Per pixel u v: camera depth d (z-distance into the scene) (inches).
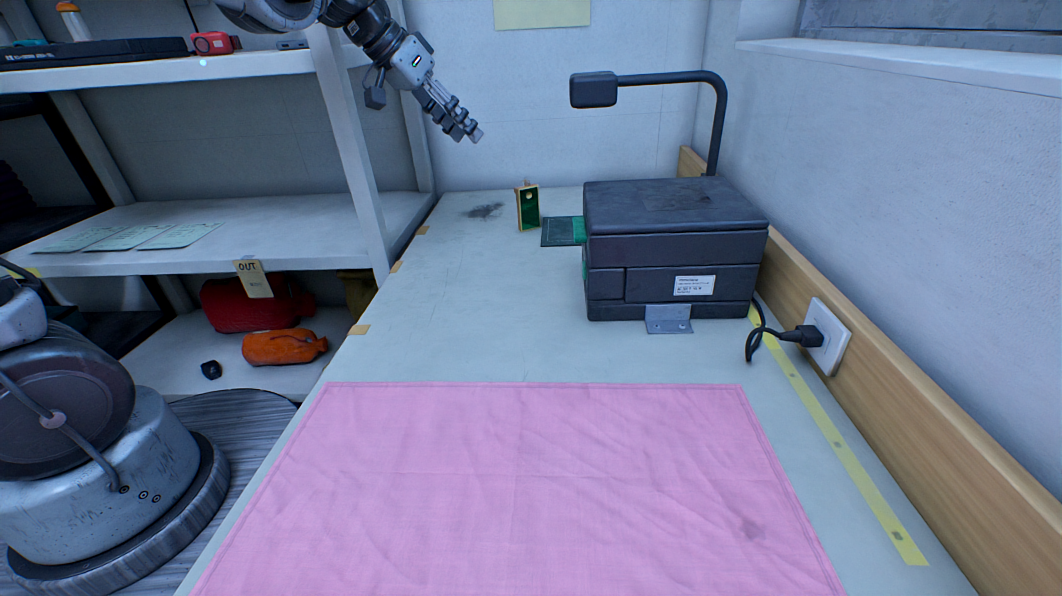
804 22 29.81
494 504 15.52
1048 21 15.08
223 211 44.20
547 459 16.99
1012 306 12.34
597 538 14.30
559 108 41.79
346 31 24.49
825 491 15.20
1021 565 11.09
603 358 21.91
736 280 22.63
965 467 12.60
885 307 17.24
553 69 40.06
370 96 24.69
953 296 14.21
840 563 13.23
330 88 27.00
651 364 21.31
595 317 24.37
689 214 22.05
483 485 16.20
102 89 43.35
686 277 22.69
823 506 14.76
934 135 14.80
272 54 26.27
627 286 23.21
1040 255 11.59
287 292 49.17
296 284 50.86
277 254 34.33
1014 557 11.26
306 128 44.19
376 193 31.54
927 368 15.30
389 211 41.04
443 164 45.31
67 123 43.51
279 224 39.99
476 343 23.63
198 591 13.68
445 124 30.08
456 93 41.62
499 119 42.64
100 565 17.34
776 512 14.65
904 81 16.04
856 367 17.25
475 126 28.67
